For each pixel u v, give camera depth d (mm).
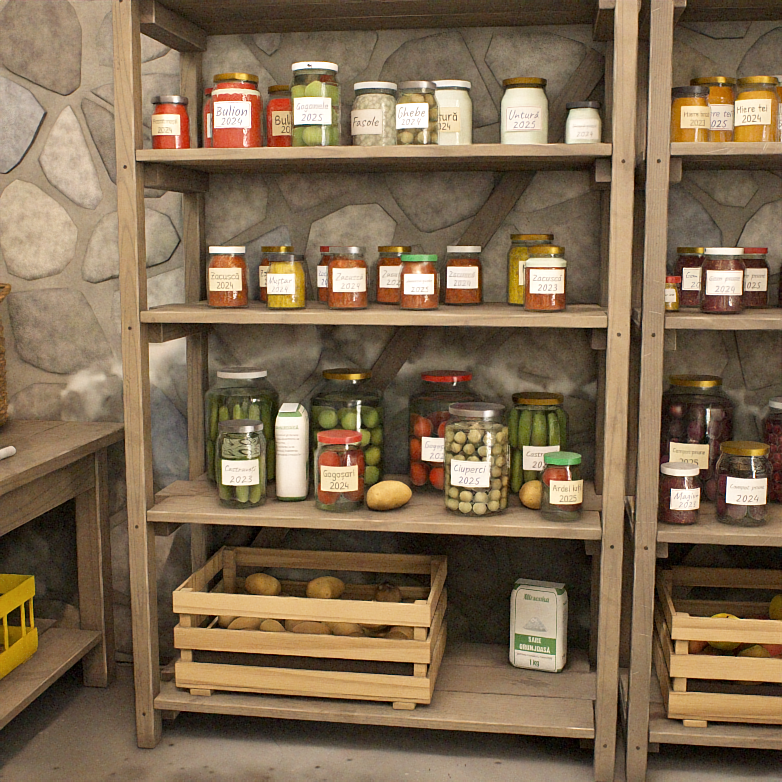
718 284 1771
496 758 1942
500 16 1974
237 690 1965
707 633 1817
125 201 1837
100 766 1907
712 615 2114
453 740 2014
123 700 2185
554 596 2061
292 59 2153
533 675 2073
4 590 2093
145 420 1903
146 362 1902
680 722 1863
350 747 1985
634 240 2042
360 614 1907
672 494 1803
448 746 1989
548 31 2072
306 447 1982
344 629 2010
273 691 1955
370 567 2208
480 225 2112
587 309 1920
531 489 1903
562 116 2060
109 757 1941
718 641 1878
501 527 1818
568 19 1998
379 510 1918
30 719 2094
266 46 2148
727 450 1804
